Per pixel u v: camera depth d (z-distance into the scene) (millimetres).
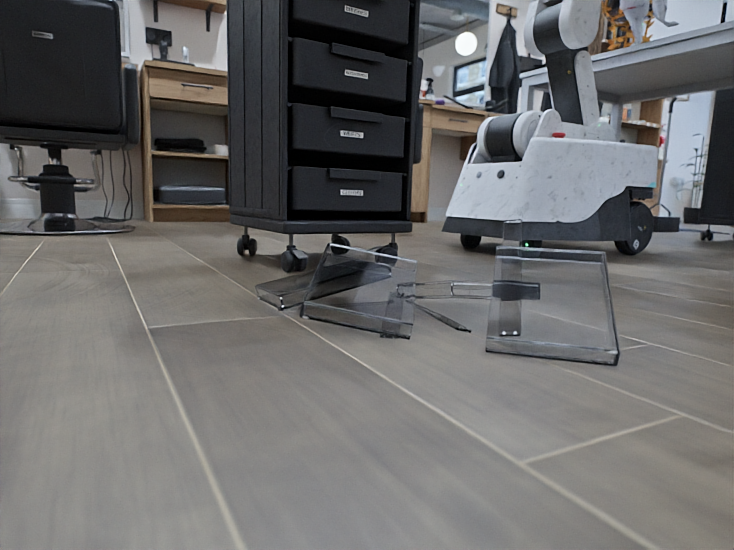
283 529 273
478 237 1891
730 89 2561
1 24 1708
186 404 429
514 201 1595
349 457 350
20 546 254
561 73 1812
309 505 295
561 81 1826
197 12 3118
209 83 2860
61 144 2044
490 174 1709
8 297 818
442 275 1198
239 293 910
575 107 1830
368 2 1167
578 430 403
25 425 382
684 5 2575
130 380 479
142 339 611
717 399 477
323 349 594
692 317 827
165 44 2935
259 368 523
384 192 1270
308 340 629
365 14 1167
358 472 332
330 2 1118
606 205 1642
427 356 580
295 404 436
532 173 1584
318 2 1103
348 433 386
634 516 294
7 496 294
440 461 349
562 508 299
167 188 2876
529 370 543
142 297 850
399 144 1272
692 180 5806
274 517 283
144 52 3018
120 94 1940
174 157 3004
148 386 465
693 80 2457
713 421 428
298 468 334
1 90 1760
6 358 529
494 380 509
